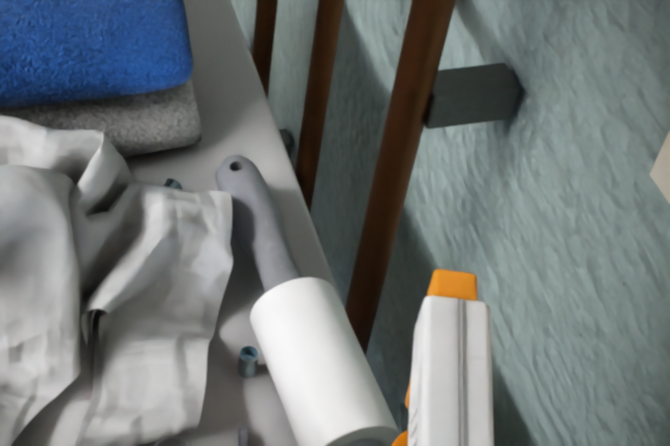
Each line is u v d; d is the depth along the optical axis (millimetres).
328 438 552
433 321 380
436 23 556
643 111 503
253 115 772
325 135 1007
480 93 602
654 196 506
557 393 622
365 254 698
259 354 617
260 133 761
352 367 576
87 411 606
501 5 626
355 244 959
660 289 511
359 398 562
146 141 718
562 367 615
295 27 1057
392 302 887
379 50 836
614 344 556
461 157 713
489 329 380
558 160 586
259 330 611
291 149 1119
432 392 362
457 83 606
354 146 926
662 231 504
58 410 605
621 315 548
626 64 510
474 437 353
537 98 599
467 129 698
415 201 809
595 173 551
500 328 689
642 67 498
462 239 730
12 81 662
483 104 608
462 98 601
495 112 616
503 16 625
